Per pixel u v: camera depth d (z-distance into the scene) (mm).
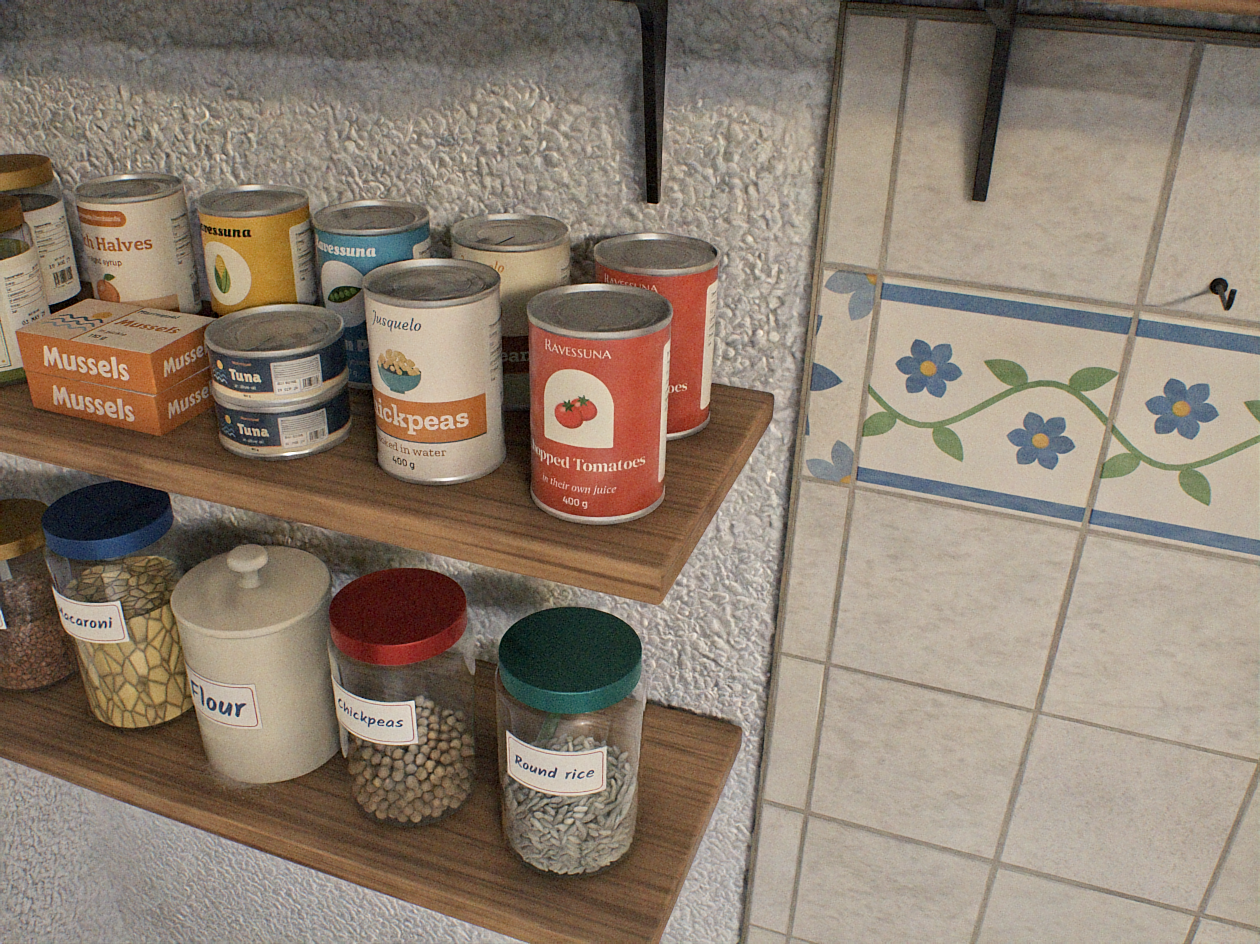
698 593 875
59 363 682
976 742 832
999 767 835
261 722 799
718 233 738
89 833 1353
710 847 995
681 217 743
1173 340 656
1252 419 659
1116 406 686
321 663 813
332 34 771
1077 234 649
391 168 803
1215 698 748
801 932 988
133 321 700
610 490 590
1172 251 634
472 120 763
